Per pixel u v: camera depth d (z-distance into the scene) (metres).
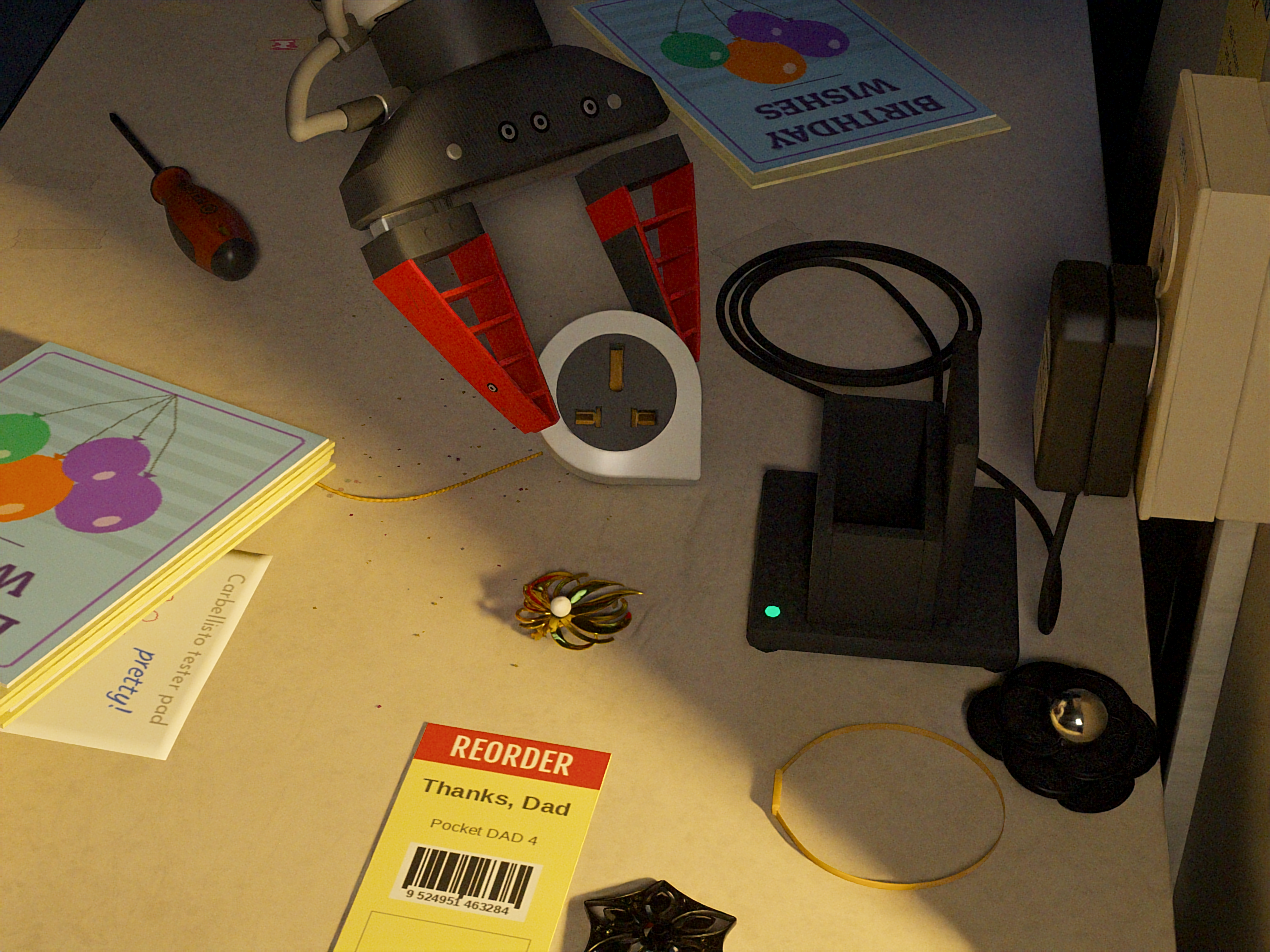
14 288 0.974
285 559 0.841
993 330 0.967
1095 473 0.747
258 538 0.850
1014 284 0.994
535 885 0.721
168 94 1.106
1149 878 0.730
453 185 0.833
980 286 0.993
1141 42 2.514
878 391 0.931
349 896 0.717
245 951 0.698
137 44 1.145
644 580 0.837
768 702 0.789
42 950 0.697
